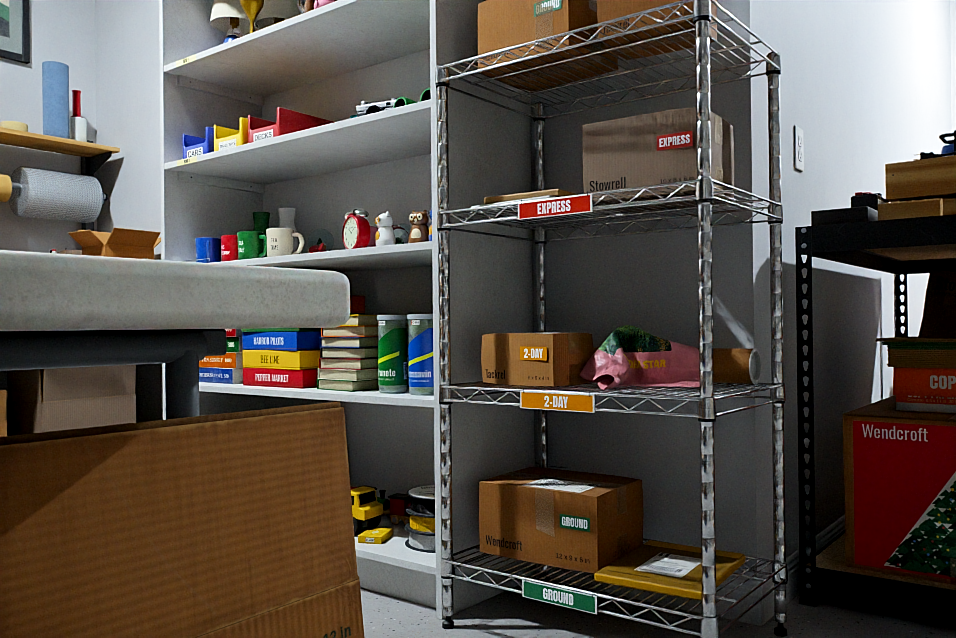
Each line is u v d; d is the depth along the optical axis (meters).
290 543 0.665
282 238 2.426
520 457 2.169
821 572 1.959
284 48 2.432
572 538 1.756
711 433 1.465
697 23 1.473
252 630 0.625
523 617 1.916
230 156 2.453
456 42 1.974
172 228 2.660
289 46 2.415
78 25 3.686
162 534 0.574
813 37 2.283
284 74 2.681
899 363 2.008
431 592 1.993
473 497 2.006
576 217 1.970
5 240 3.430
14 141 3.334
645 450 2.036
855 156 2.657
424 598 2.007
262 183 2.916
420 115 2.002
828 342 2.370
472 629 1.844
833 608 1.953
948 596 1.794
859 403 2.661
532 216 1.687
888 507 1.911
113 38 3.645
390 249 2.010
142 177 3.497
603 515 1.745
